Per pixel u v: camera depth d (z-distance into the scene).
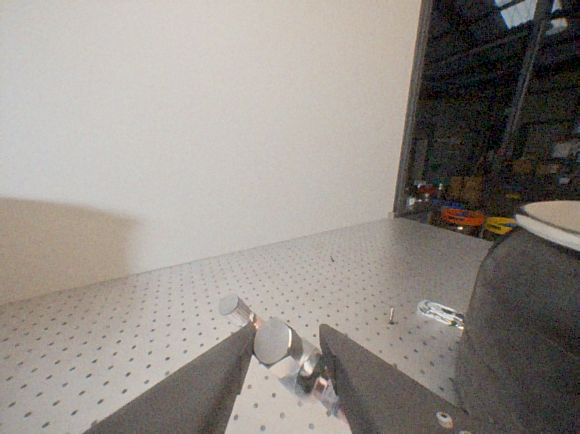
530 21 6.302
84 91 0.425
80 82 0.420
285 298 0.452
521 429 0.169
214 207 0.605
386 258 0.616
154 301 0.448
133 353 0.330
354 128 0.778
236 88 0.557
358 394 0.068
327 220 0.826
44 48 0.388
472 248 0.672
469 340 0.229
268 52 0.572
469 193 4.656
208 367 0.083
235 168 0.607
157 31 0.456
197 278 0.529
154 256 0.562
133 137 0.480
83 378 0.294
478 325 0.214
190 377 0.076
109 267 0.519
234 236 0.656
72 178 0.448
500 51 7.568
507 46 7.292
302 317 0.398
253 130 0.605
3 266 0.432
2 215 0.414
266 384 0.283
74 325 0.387
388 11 0.723
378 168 0.891
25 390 0.280
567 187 3.405
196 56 0.499
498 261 0.204
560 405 0.145
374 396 0.065
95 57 0.421
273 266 0.581
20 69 0.381
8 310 0.427
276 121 0.630
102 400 0.270
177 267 0.583
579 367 0.136
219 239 0.636
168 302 0.444
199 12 0.482
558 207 0.207
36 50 0.384
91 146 0.450
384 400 0.063
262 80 0.583
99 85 0.434
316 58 0.642
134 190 0.505
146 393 0.067
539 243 0.177
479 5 6.242
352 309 0.417
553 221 0.167
